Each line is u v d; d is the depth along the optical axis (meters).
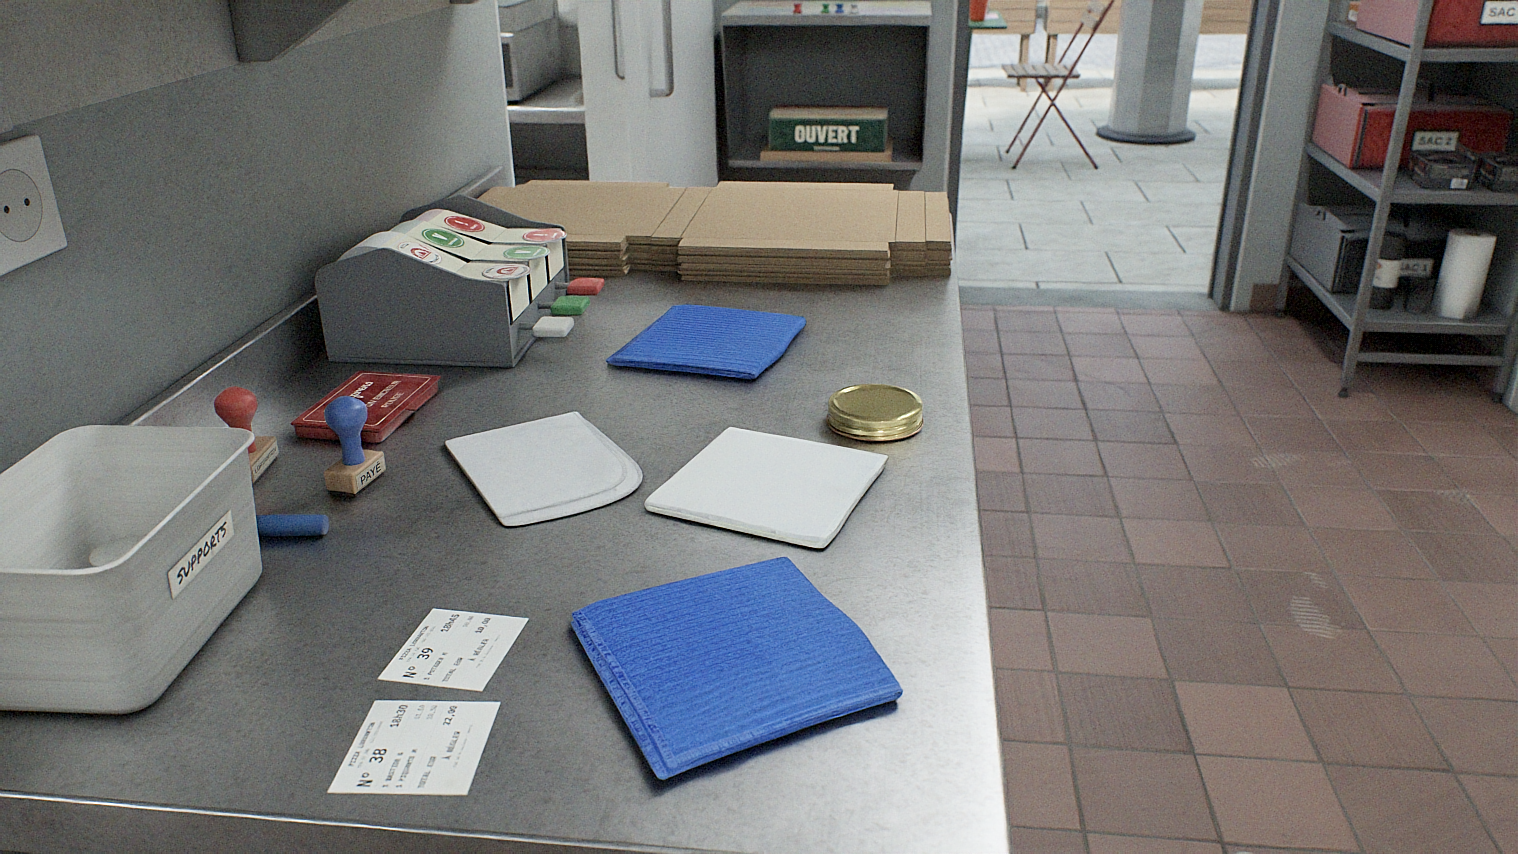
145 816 0.647
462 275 1.213
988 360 3.653
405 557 0.879
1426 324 3.267
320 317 1.261
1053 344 3.770
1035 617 2.386
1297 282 3.913
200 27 1.060
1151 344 3.759
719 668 0.727
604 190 1.726
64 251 0.899
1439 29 2.983
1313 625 2.348
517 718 0.707
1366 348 3.702
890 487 0.969
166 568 0.719
